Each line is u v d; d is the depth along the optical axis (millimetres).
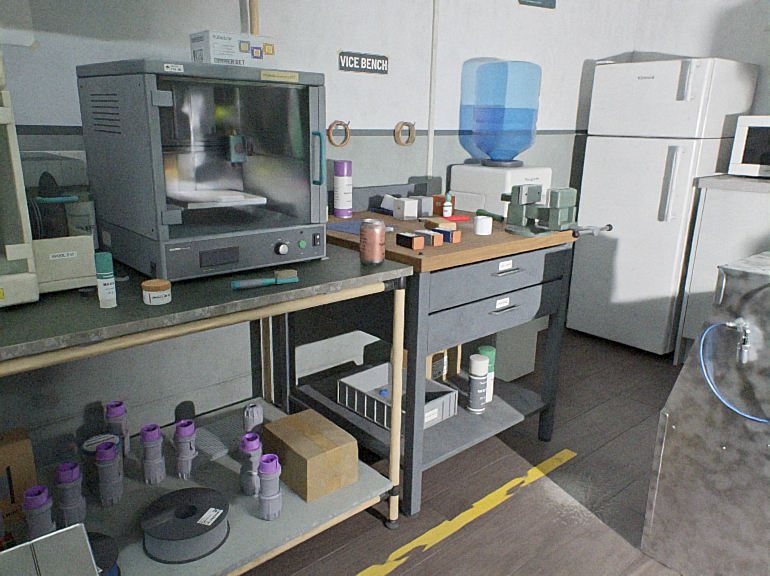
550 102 3102
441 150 2652
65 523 1494
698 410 1530
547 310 2088
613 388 2758
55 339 1044
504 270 1872
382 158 2438
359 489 1694
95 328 1088
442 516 1845
